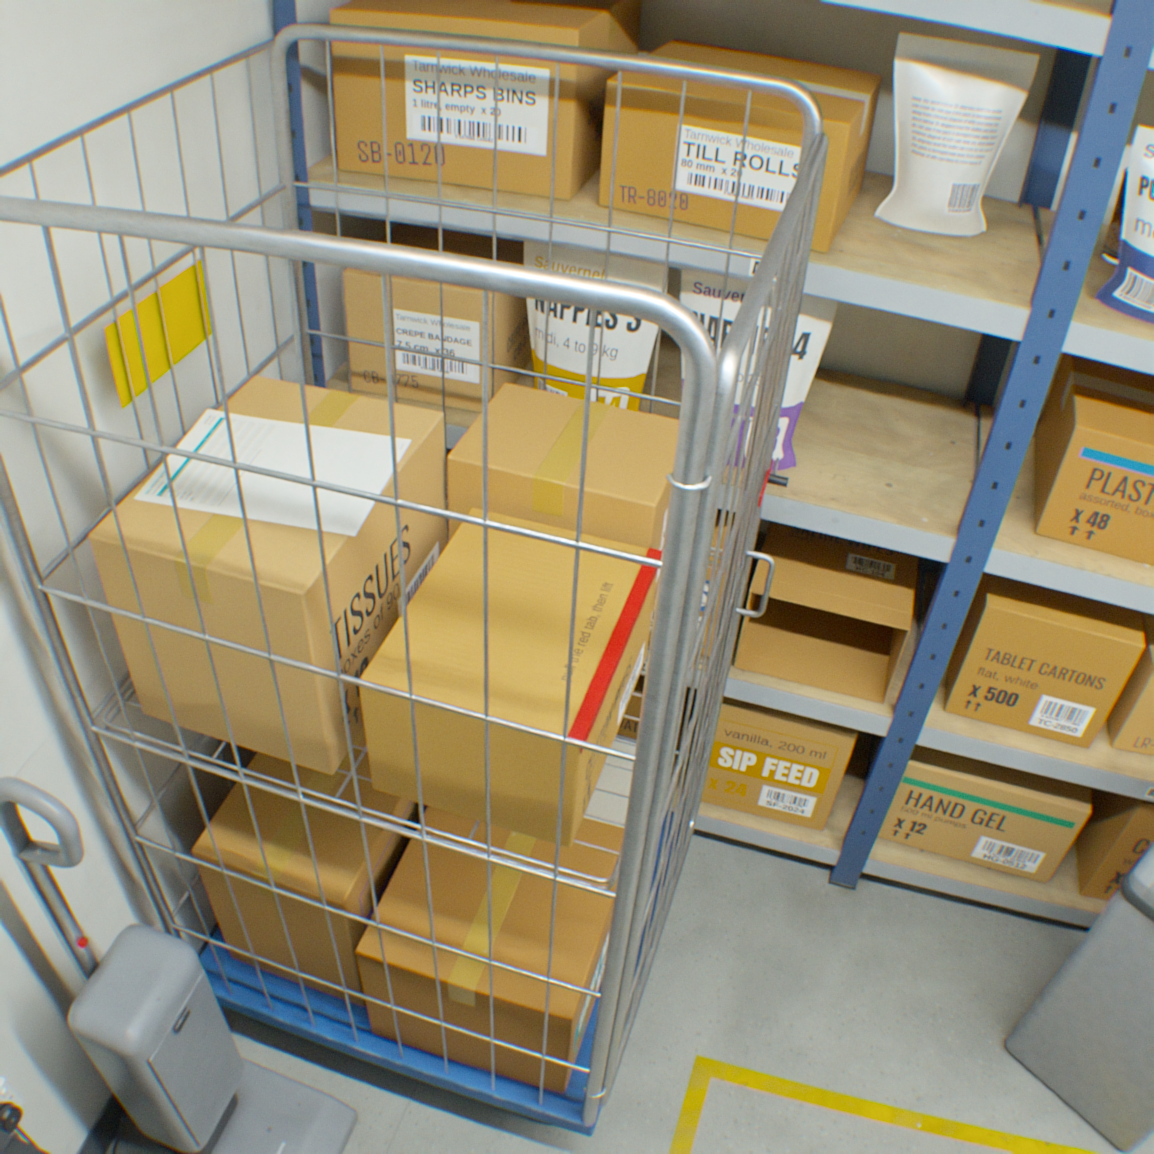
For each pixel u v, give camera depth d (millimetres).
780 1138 1929
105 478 1082
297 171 1656
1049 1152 1898
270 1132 1814
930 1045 2081
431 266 801
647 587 1393
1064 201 1330
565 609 1354
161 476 1323
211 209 1529
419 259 802
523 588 1380
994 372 2013
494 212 1513
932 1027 2113
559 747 1204
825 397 2036
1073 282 1395
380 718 1272
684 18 1785
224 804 1778
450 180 1659
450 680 1252
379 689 1156
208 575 1206
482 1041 1731
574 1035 1687
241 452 1370
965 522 1694
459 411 1929
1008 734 1993
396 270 811
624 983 1424
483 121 1579
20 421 1256
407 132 1623
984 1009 2144
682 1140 1922
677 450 844
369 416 1446
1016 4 1196
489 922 1404
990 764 2170
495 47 1345
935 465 1882
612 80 1486
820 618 2213
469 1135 1912
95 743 1439
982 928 2298
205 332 1483
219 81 1450
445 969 1638
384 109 1459
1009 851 2226
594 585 1391
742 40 1780
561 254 1733
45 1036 1578
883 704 2041
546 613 1347
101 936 1697
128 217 855
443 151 1629
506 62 1509
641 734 1062
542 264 1751
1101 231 1722
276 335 1677
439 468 1498
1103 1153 1892
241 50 1477
